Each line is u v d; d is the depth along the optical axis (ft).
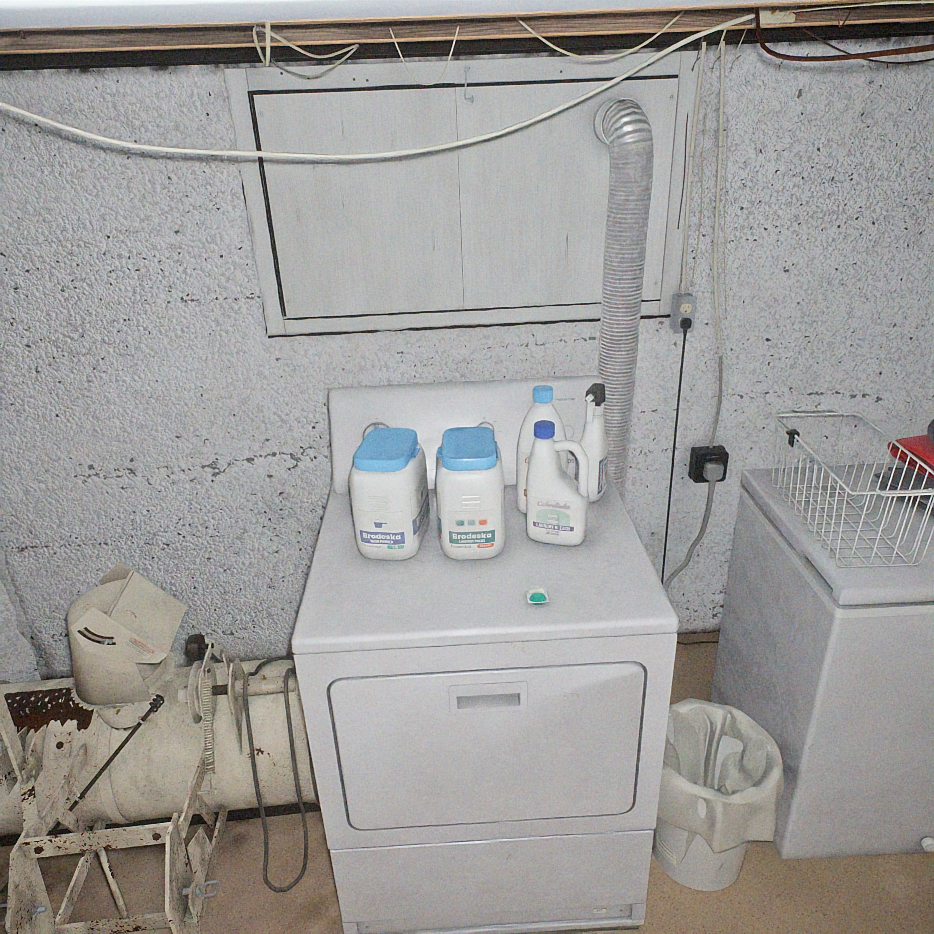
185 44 4.241
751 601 6.481
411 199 6.395
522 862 5.244
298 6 0.873
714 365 7.339
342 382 7.168
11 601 7.965
